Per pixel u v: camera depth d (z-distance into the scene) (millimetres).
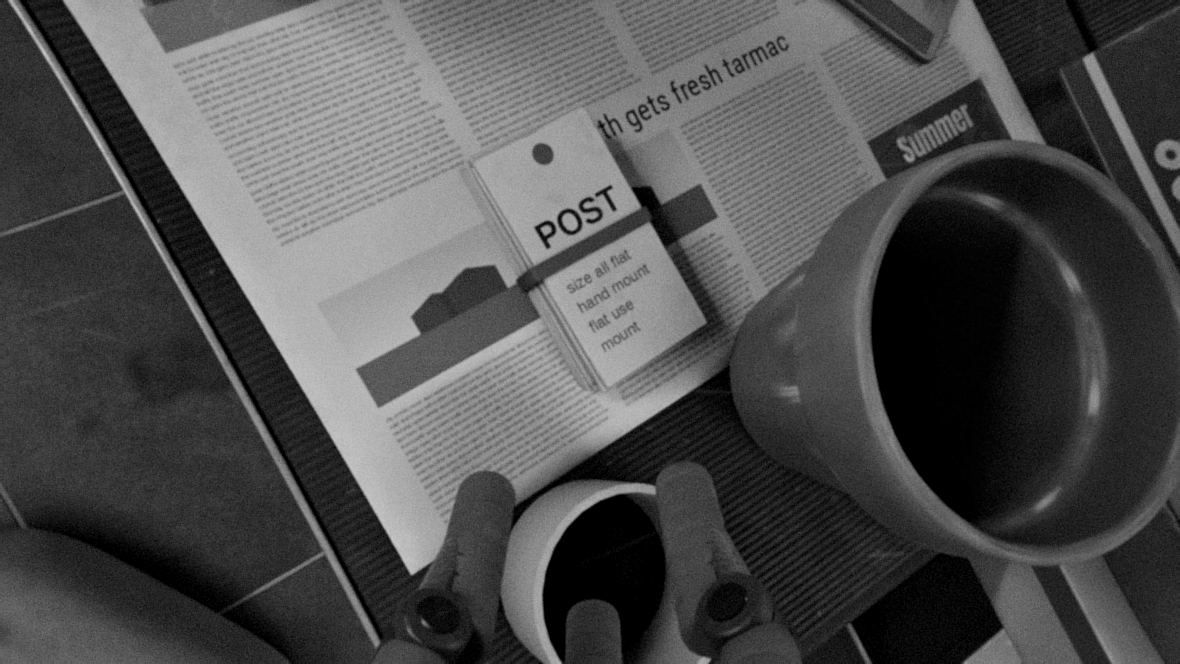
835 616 384
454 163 347
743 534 371
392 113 341
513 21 364
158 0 317
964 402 367
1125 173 346
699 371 373
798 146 406
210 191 314
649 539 356
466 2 357
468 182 342
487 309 344
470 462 334
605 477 352
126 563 971
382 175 336
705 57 394
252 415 309
